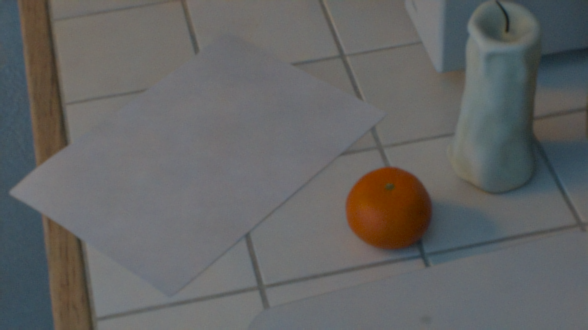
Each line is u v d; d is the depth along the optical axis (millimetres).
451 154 828
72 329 747
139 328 747
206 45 937
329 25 950
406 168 834
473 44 758
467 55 775
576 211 801
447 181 824
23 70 1374
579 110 870
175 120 877
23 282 1587
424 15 876
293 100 887
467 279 739
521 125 788
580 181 819
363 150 850
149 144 860
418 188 772
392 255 780
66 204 822
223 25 954
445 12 839
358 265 776
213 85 903
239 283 769
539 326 712
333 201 815
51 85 910
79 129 875
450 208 807
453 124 863
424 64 911
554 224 793
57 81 915
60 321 752
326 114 875
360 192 772
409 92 889
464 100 790
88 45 943
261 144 856
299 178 831
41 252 1560
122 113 884
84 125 878
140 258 786
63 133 873
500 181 805
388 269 772
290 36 941
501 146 794
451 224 797
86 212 816
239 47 931
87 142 865
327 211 809
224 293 765
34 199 827
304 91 894
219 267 779
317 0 971
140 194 826
